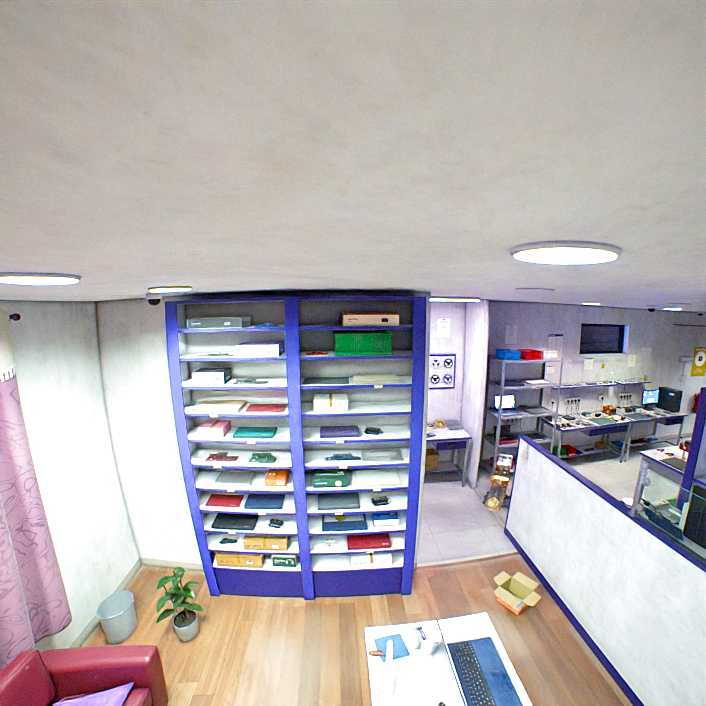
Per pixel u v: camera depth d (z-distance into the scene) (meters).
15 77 0.131
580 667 1.821
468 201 0.362
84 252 0.528
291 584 2.554
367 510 2.483
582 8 0.102
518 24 0.109
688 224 0.344
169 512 2.685
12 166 0.205
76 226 0.365
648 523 1.611
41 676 1.336
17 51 0.118
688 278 0.828
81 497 2.087
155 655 1.482
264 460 2.455
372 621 2.332
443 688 1.186
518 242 0.574
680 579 1.401
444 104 0.171
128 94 0.144
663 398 5.019
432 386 4.833
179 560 2.765
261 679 1.804
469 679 1.203
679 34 0.112
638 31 0.110
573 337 4.928
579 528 2.195
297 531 2.445
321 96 0.165
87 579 2.038
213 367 2.527
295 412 2.309
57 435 1.915
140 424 2.554
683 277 0.814
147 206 0.332
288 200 0.365
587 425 4.554
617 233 0.425
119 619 1.942
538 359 4.493
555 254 0.599
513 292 2.326
